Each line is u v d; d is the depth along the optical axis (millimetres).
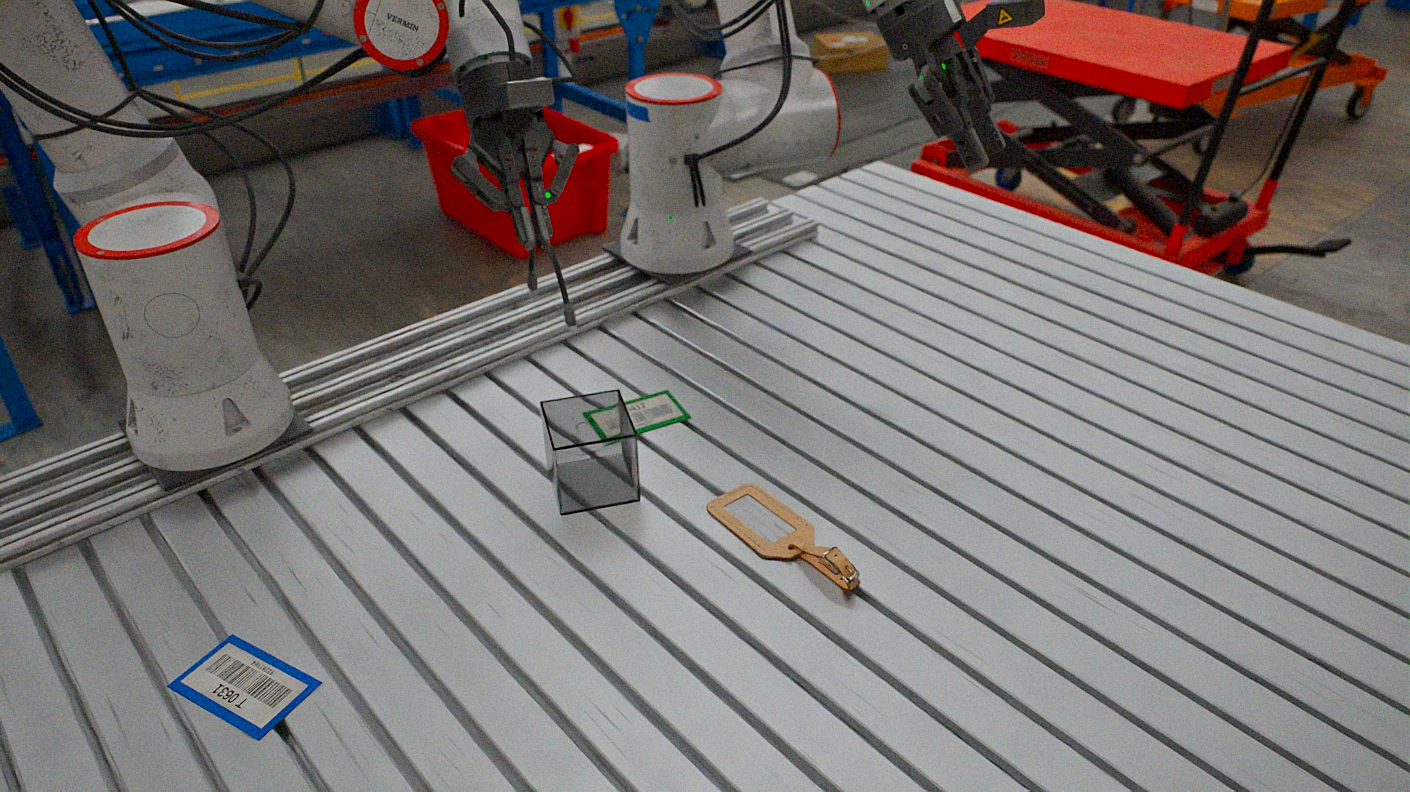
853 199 1531
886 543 886
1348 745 710
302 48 2426
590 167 3049
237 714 735
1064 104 2717
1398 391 1082
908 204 1508
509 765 706
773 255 1366
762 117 1216
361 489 952
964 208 1494
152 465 939
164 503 932
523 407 1065
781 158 1259
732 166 1239
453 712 752
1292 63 4203
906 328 1200
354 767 699
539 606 839
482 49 952
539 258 3048
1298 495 938
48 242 2699
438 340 1142
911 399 1081
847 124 4023
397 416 1052
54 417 2359
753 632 800
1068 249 1377
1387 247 3083
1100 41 2703
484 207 3061
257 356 964
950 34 931
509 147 961
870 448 1004
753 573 861
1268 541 887
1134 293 1270
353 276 2954
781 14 1242
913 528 903
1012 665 771
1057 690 751
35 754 709
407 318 2744
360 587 849
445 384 1091
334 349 2610
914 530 900
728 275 1326
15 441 2281
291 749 725
